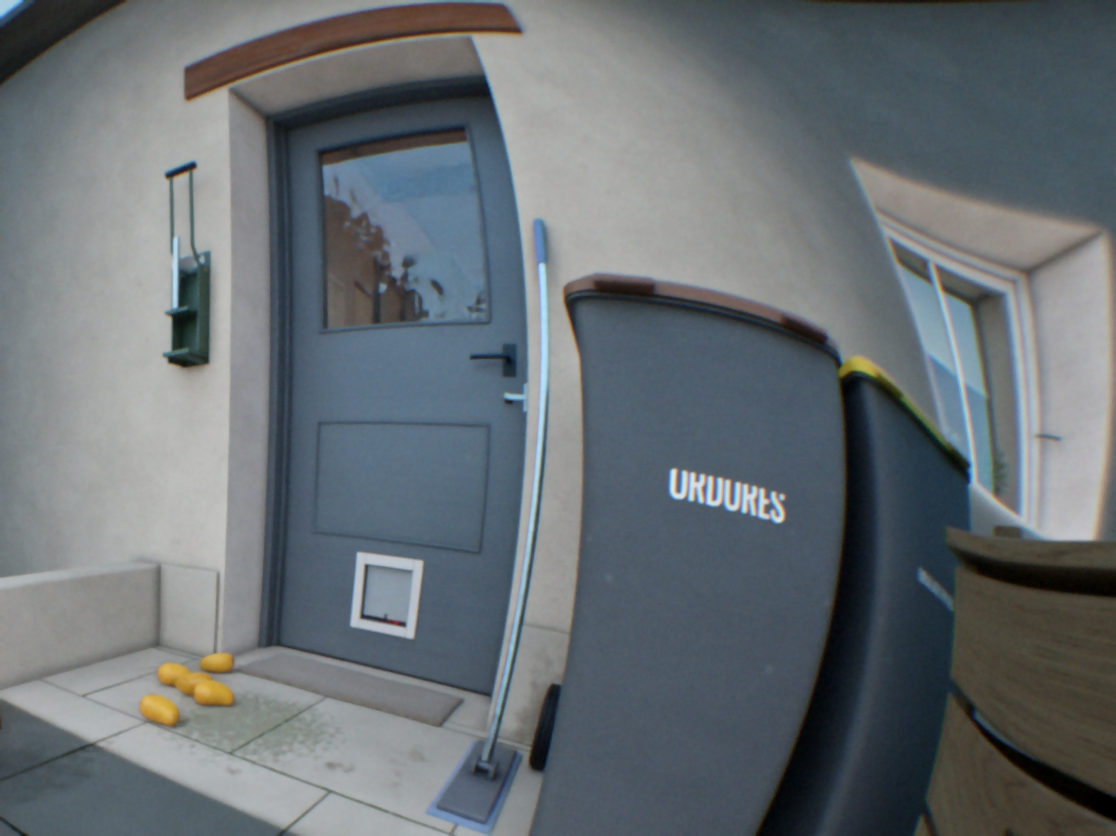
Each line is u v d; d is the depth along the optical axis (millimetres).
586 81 533
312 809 985
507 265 1169
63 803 1002
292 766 1148
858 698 333
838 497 303
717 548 477
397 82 1048
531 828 777
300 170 1479
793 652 412
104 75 1526
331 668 1755
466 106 1008
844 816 343
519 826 887
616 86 467
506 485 1376
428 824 919
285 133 1444
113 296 1816
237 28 1108
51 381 2148
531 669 1171
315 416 1740
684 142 427
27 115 1870
